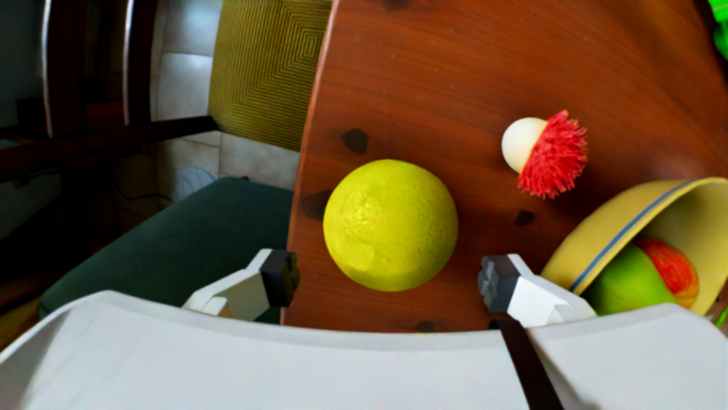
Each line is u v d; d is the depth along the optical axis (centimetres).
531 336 5.1
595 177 16.8
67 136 18.2
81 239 74.9
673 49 12.6
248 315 8.5
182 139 87.8
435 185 11.9
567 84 14.4
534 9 12.7
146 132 28.9
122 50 72.6
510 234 18.5
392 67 14.3
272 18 37.0
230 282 7.9
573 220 18.1
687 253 15.7
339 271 19.5
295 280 10.3
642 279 12.0
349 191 11.9
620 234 10.6
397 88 14.7
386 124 15.5
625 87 14.1
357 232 11.2
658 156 16.0
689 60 12.7
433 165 16.5
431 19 13.2
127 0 65.0
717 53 12.0
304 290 20.2
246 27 37.1
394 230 10.8
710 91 13.4
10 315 36.1
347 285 20.0
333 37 13.6
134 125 27.3
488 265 9.7
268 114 42.9
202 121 40.3
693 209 13.7
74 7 14.3
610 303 13.0
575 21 12.7
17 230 58.6
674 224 15.8
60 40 14.3
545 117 15.2
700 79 13.2
